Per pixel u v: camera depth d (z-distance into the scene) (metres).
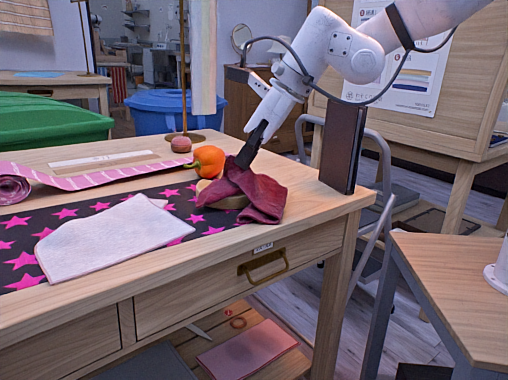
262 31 3.485
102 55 4.760
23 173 0.737
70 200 0.745
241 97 3.198
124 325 0.560
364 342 1.412
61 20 2.468
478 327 0.633
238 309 1.300
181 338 1.166
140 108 1.982
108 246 0.582
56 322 0.465
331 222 0.826
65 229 0.580
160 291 0.582
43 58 2.471
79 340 0.520
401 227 1.771
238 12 3.263
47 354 0.498
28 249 0.571
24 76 2.085
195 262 0.577
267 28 3.510
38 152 1.025
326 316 0.985
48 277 0.503
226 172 0.783
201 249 0.593
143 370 1.034
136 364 1.055
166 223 0.661
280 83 0.671
